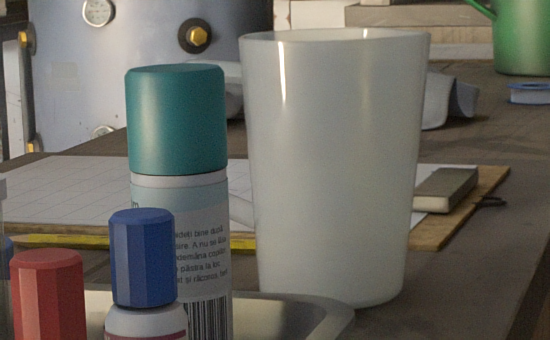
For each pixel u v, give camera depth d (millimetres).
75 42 3758
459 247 658
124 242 402
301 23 3535
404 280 603
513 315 542
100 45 3720
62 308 356
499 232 684
